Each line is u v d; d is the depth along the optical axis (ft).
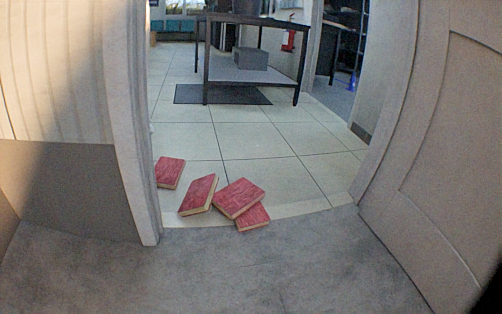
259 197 2.652
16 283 0.994
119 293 1.433
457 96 1.009
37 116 1.296
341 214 2.495
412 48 1.583
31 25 0.993
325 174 3.366
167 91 6.888
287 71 8.910
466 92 0.879
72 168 1.531
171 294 1.537
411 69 1.668
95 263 1.686
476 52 0.649
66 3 0.996
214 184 2.753
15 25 0.952
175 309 1.385
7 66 1.067
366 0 11.231
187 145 4.063
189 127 4.727
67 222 1.849
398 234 1.629
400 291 1.086
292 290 1.566
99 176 1.593
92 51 1.175
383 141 2.199
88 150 1.473
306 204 2.742
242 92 7.153
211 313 1.373
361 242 1.980
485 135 0.629
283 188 3.072
